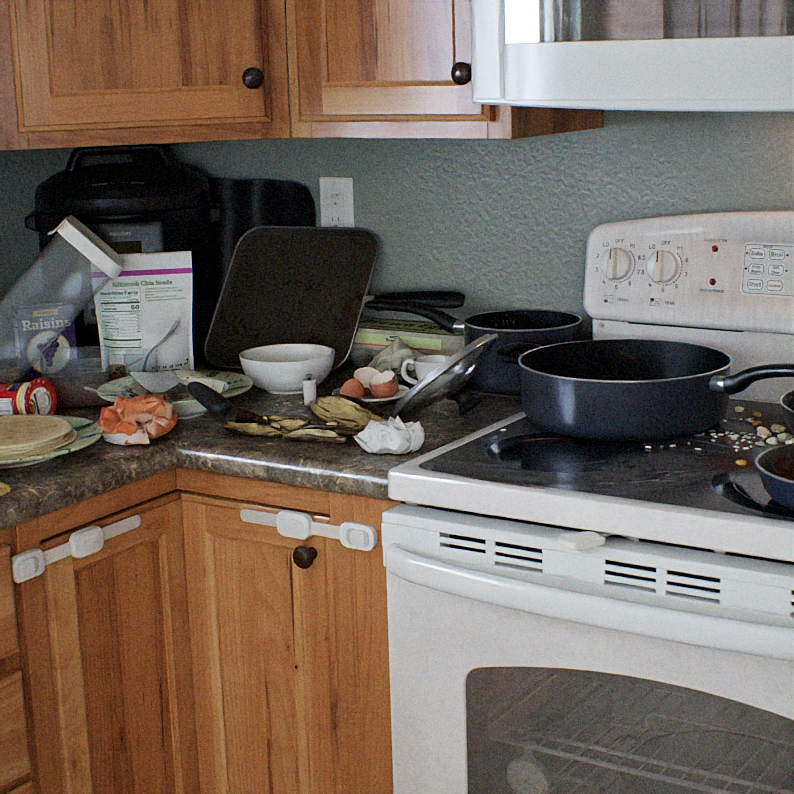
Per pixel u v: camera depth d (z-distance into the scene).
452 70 2.084
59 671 2.004
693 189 2.303
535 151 2.434
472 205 2.517
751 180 2.251
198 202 2.594
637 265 2.271
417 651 1.921
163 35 2.229
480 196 2.505
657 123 2.313
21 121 2.209
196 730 2.256
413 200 2.577
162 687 2.195
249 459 2.054
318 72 2.237
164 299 2.460
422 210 2.571
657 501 1.746
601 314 2.308
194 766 2.263
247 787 2.225
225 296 2.681
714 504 1.728
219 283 2.816
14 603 1.901
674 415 1.990
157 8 2.219
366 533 1.984
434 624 1.898
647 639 1.739
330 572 2.054
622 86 1.865
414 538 1.883
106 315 2.453
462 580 1.790
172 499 2.169
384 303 2.471
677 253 2.236
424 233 2.578
